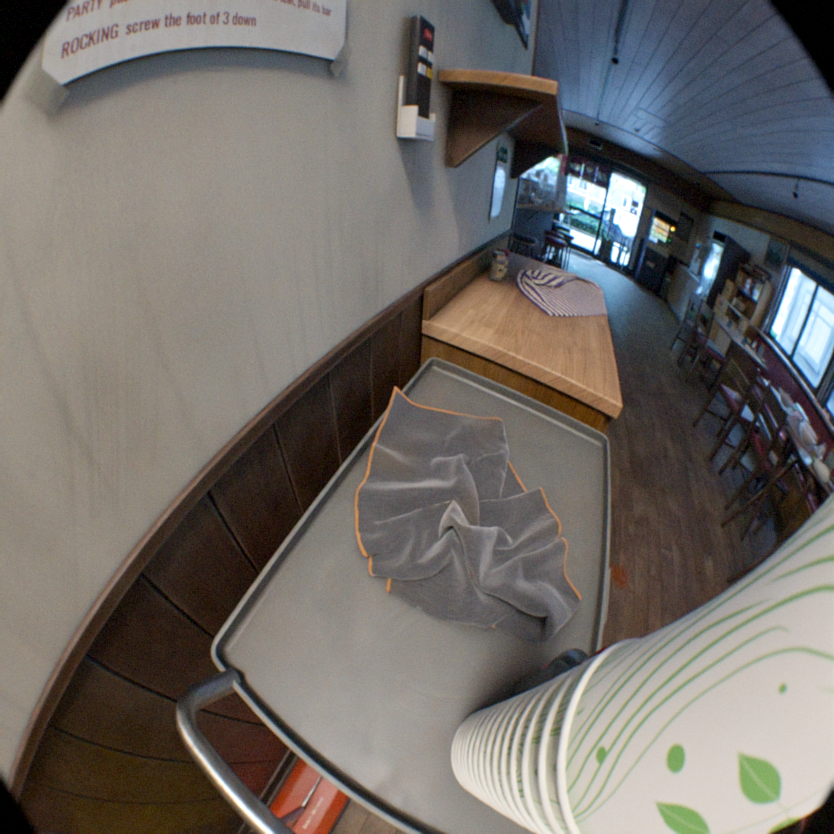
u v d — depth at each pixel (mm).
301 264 287
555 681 120
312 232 282
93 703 116
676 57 729
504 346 577
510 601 284
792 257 1271
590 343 647
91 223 85
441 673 271
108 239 102
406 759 214
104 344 125
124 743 145
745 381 2143
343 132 254
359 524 374
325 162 254
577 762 60
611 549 1242
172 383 192
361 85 238
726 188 2317
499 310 697
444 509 369
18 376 60
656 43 742
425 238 524
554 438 512
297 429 373
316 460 435
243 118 154
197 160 139
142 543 185
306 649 273
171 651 231
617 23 797
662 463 1653
